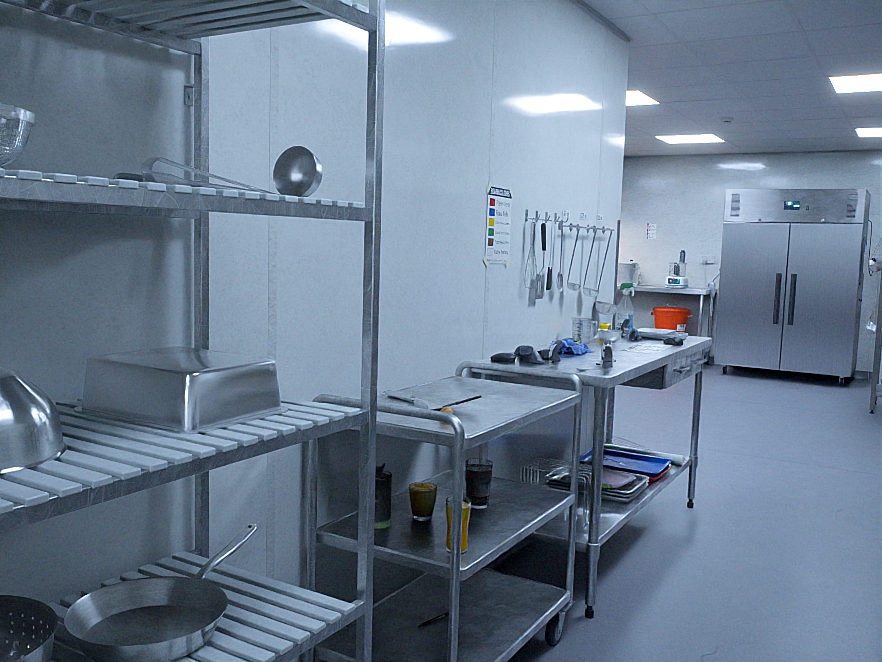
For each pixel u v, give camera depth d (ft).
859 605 10.256
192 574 5.747
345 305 7.849
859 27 13.156
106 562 5.698
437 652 7.537
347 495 8.125
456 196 9.532
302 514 7.535
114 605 5.065
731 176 30.785
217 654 4.642
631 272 31.391
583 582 10.718
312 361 7.485
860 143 26.829
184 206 3.853
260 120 6.660
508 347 11.082
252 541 6.977
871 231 28.160
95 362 4.823
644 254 32.714
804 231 27.025
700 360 13.135
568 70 12.118
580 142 12.758
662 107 21.206
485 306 10.385
